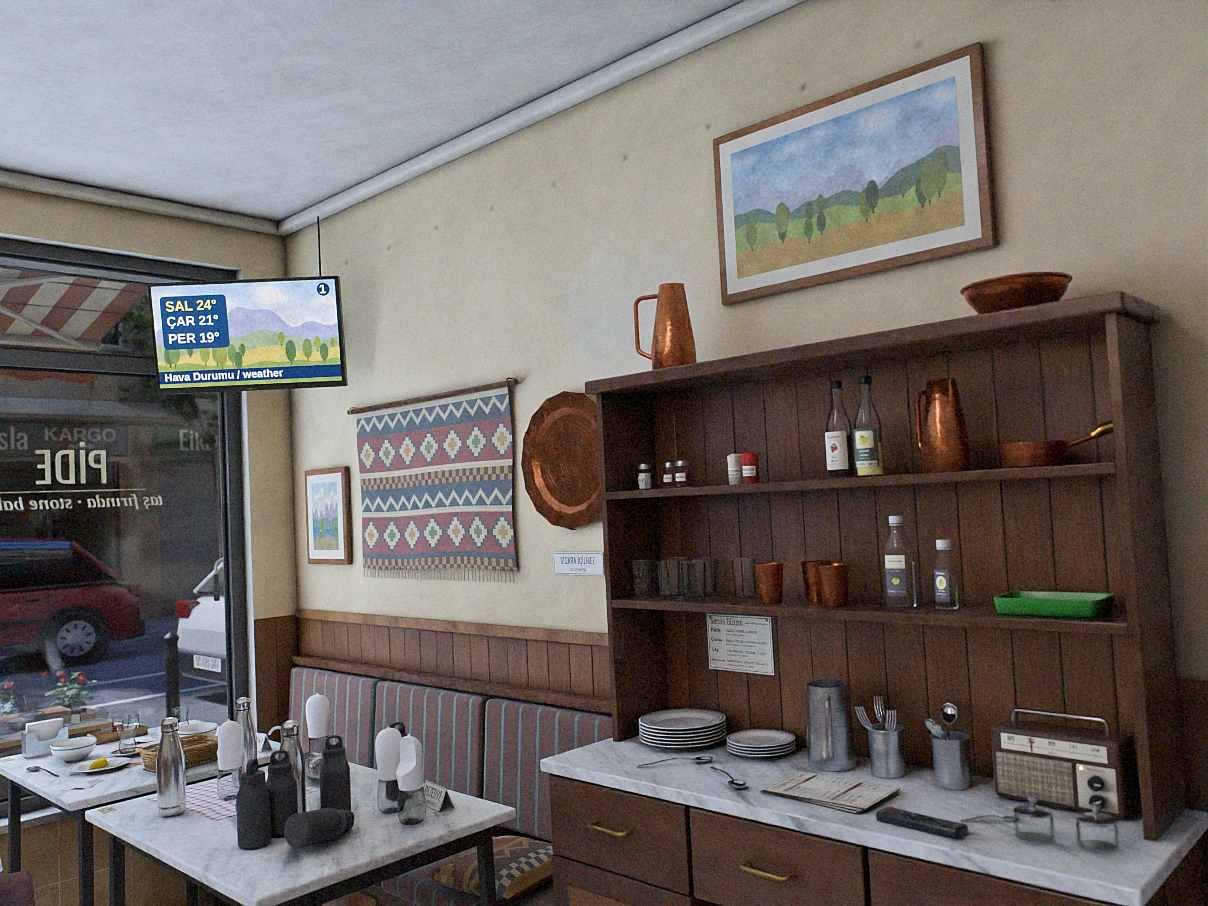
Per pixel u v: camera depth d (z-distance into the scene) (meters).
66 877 3.514
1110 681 1.937
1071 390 1.989
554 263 3.089
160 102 2.961
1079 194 2.002
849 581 2.338
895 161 2.256
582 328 3.002
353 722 3.729
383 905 2.912
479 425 3.323
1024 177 2.078
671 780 2.200
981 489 2.117
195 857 2.208
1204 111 1.847
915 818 1.814
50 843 3.484
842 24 2.380
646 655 2.676
